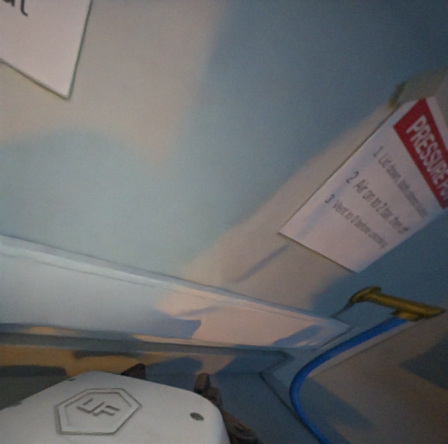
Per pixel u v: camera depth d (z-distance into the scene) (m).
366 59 0.087
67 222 0.107
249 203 0.123
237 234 0.137
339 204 0.134
